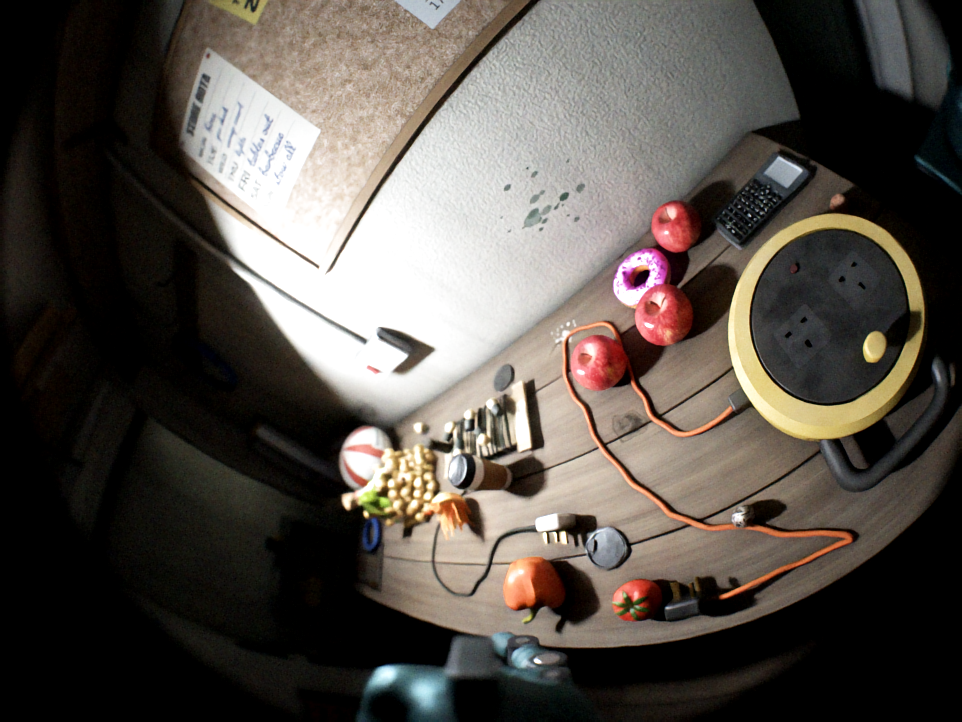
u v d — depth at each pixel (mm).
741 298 258
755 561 117
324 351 682
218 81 298
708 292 365
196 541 685
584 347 421
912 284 84
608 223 518
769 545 119
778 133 408
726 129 414
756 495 170
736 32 308
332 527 1547
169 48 225
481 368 714
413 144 421
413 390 788
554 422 458
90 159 225
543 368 555
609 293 528
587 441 389
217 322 618
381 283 565
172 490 808
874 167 545
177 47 234
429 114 398
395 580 436
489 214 496
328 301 586
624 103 397
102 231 351
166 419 736
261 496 1340
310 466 970
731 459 219
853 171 650
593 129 422
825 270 181
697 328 353
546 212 499
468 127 413
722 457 230
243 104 333
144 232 431
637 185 477
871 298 125
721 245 380
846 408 111
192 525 752
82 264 280
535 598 212
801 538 96
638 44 343
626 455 328
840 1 278
